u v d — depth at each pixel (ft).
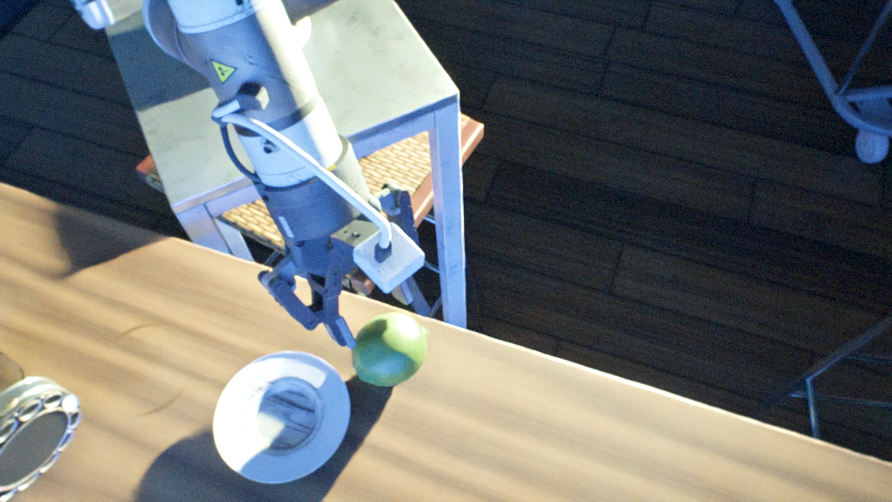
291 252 1.795
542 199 6.570
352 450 2.068
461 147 3.612
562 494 1.983
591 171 6.722
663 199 6.525
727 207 6.454
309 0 1.759
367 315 2.298
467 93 7.305
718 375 5.616
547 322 5.909
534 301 6.016
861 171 6.616
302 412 2.117
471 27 7.824
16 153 7.083
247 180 2.536
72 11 8.192
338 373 2.196
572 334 5.844
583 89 7.280
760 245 6.231
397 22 2.913
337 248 1.780
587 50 7.575
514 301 6.023
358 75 2.761
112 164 6.966
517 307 5.992
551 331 5.865
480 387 2.156
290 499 2.001
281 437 2.079
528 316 5.944
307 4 1.764
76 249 2.471
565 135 6.966
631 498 1.971
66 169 6.952
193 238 2.636
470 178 6.727
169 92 2.747
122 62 2.844
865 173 6.602
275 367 2.162
